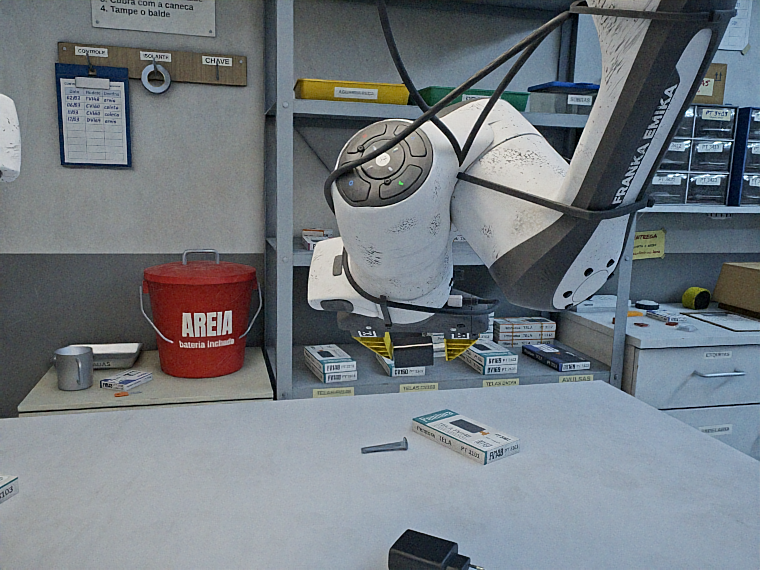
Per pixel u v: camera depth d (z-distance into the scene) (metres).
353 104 1.463
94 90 1.667
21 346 1.749
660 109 0.377
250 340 1.897
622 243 0.462
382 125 0.458
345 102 1.458
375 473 0.987
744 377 1.808
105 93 1.674
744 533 0.850
